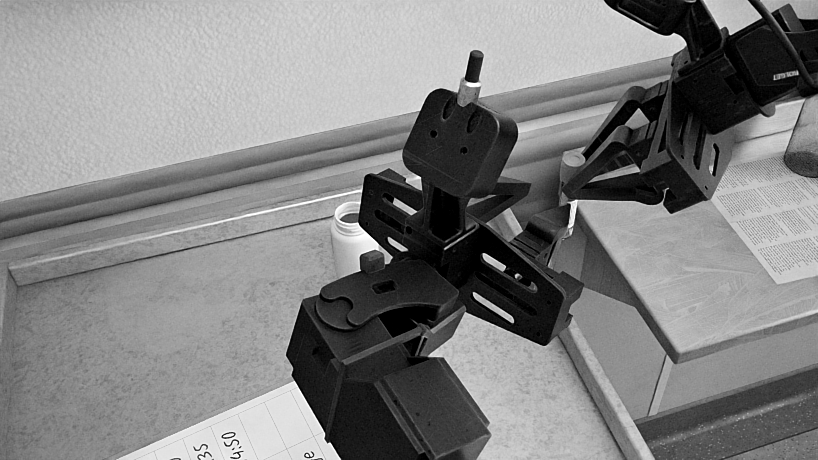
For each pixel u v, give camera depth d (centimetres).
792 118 112.0
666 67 106.3
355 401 37.5
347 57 91.3
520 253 45.8
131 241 89.1
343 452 39.6
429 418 35.1
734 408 182.2
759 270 95.0
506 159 42.7
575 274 131.3
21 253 93.9
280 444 73.4
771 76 46.4
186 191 95.8
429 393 36.0
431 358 38.4
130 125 88.6
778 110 110.0
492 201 56.2
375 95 95.9
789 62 45.6
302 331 41.3
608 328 144.9
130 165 91.9
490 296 48.3
